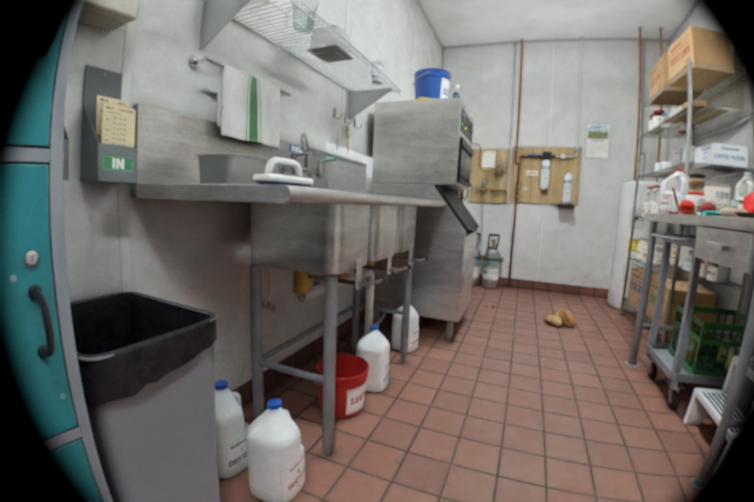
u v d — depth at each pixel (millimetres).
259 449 900
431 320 2608
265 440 899
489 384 1690
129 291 896
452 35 3547
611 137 3328
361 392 1387
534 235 3706
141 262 952
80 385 475
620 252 3058
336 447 1192
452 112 2037
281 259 1117
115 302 864
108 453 547
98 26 731
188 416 708
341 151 1970
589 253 3518
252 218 1145
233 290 1307
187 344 684
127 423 572
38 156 400
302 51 1549
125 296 884
